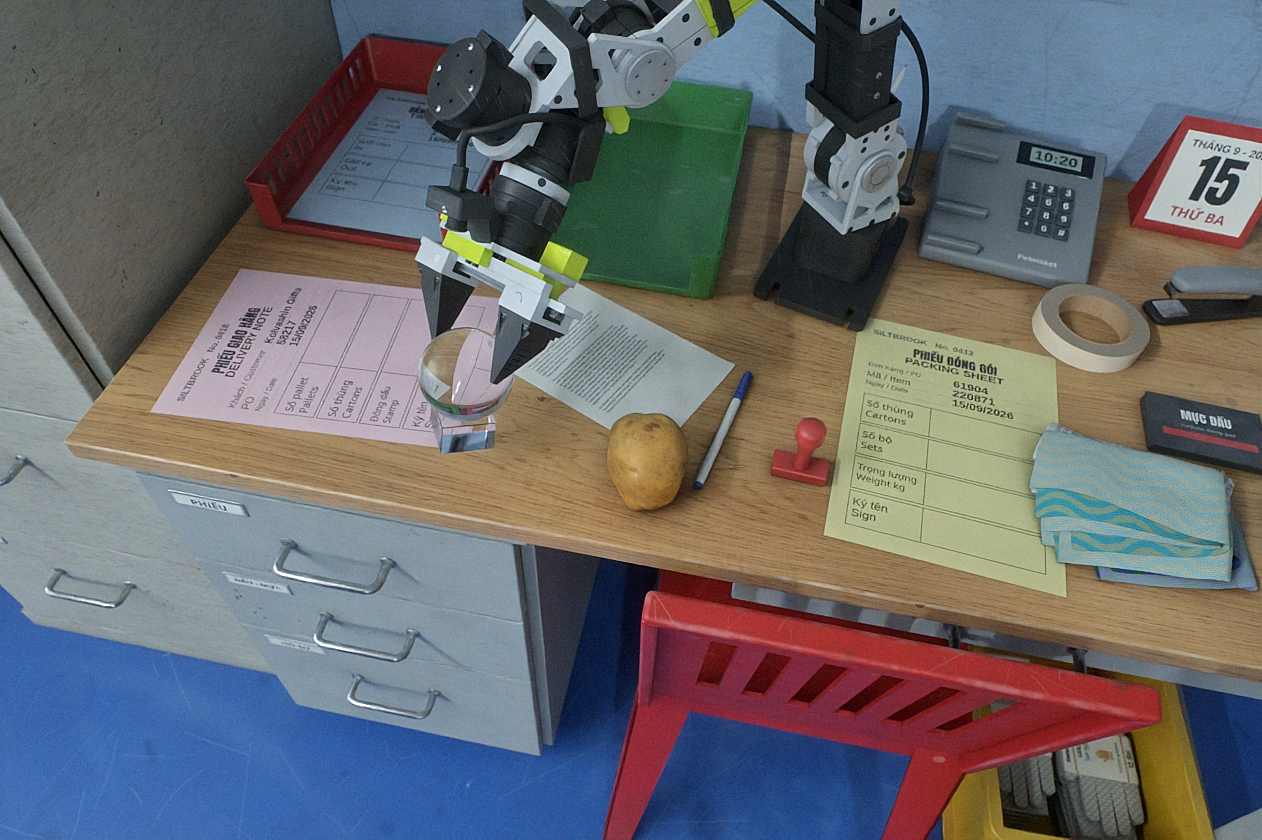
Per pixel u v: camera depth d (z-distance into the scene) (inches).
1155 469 30.42
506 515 29.82
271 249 38.13
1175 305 37.94
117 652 56.45
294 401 32.59
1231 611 28.71
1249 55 39.17
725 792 52.57
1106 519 29.55
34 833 49.40
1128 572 29.28
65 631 57.21
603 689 56.35
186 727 53.58
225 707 54.48
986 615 28.21
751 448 32.20
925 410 33.75
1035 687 24.16
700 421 32.92
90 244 31.74
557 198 26.52
